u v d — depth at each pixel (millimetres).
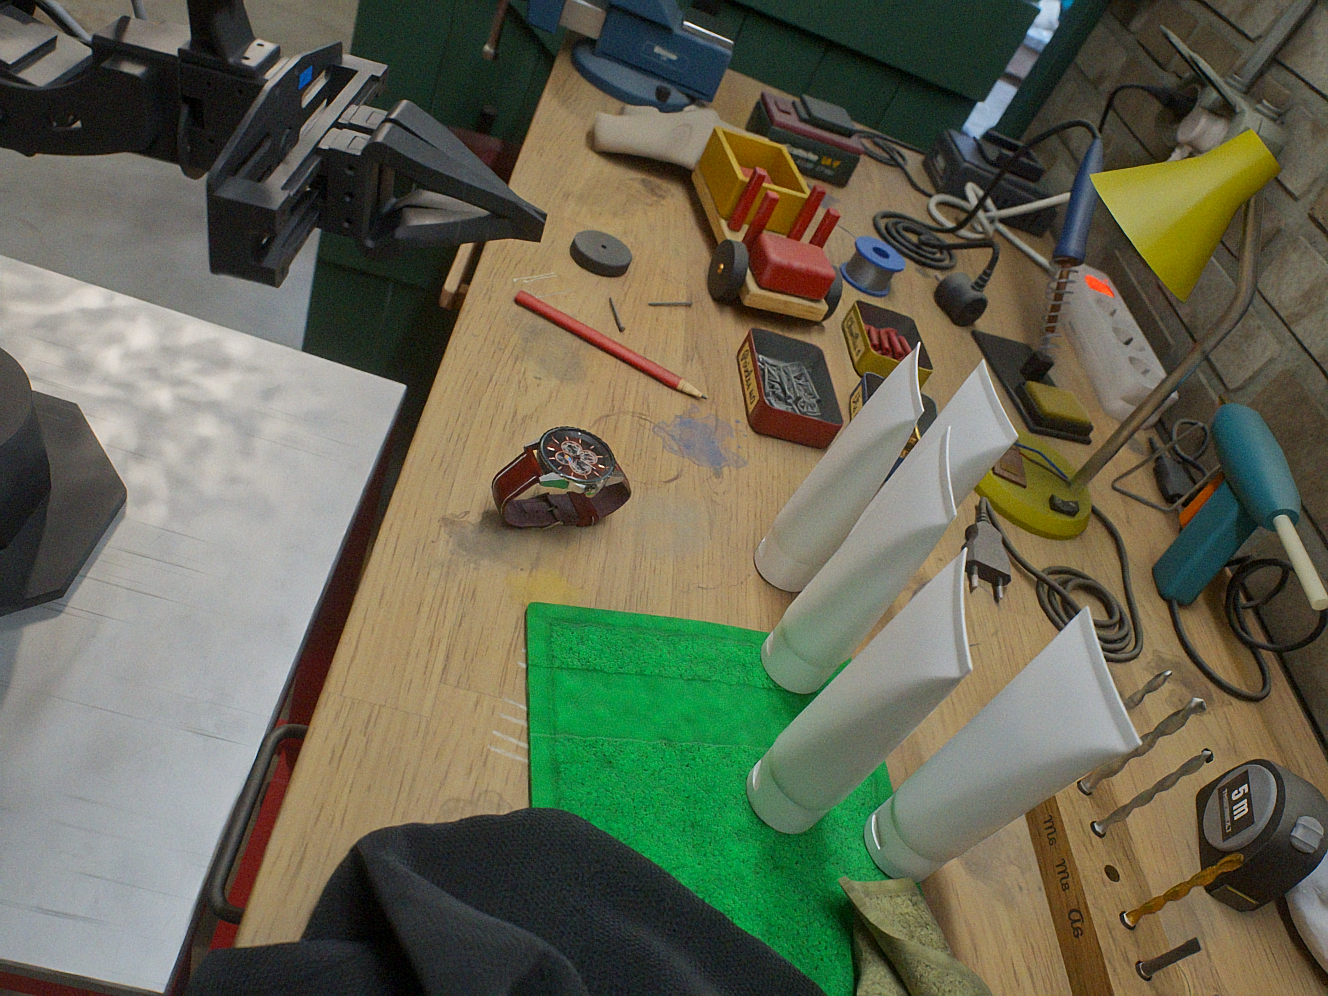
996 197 1130
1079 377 929
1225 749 611
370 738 400
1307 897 505
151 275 1851
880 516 441
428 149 383
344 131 379
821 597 461
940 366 832
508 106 1413
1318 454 743
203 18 353
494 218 405
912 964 384
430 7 1307
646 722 452
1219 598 740
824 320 788
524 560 500
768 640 506
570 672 455
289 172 349
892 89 1419
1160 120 982
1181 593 697
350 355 1723
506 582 486
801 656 480
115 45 350
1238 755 612
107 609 542
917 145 1484
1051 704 370
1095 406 896
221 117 368
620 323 682
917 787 422
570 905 360
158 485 614
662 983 340
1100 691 354
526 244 716
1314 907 500
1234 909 515
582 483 484
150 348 693
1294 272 821
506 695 439
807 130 983
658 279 753
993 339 899
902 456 682
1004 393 842
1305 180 836
